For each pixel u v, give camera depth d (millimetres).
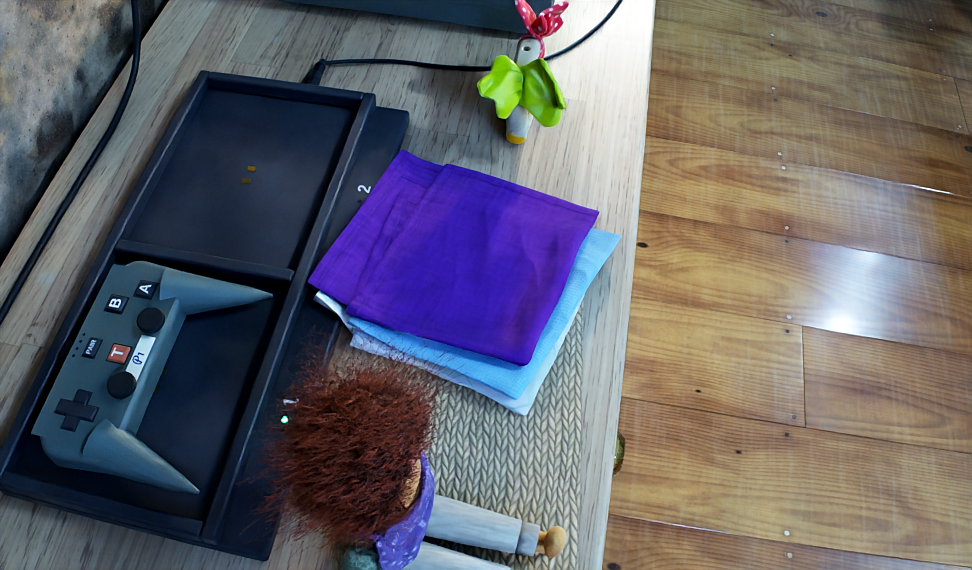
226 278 536
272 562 445
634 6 736
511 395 488
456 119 643
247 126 615
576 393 510
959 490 1072
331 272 529
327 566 446
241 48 683
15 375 501
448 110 648
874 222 1341
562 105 563
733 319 1220
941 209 1366
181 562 442
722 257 1285
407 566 424
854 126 1472
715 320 1217
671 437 1108
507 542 437
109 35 707
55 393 455
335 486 328
